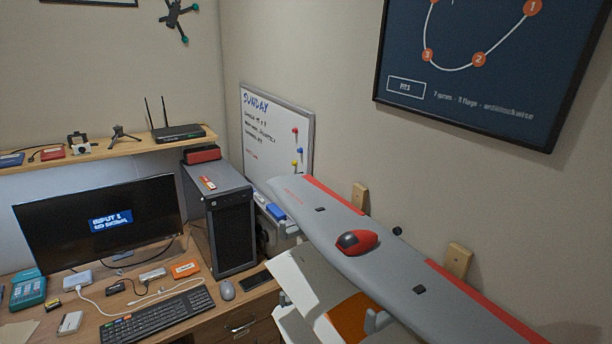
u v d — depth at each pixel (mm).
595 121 426
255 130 1362
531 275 537
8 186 1280
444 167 635
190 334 1349
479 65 531
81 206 1191
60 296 1293
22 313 1215
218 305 1284
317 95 947
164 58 1415
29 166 1115
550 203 490
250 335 1446
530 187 509
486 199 575
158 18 1343
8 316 1202
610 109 411
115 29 1276
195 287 1344
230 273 1420
